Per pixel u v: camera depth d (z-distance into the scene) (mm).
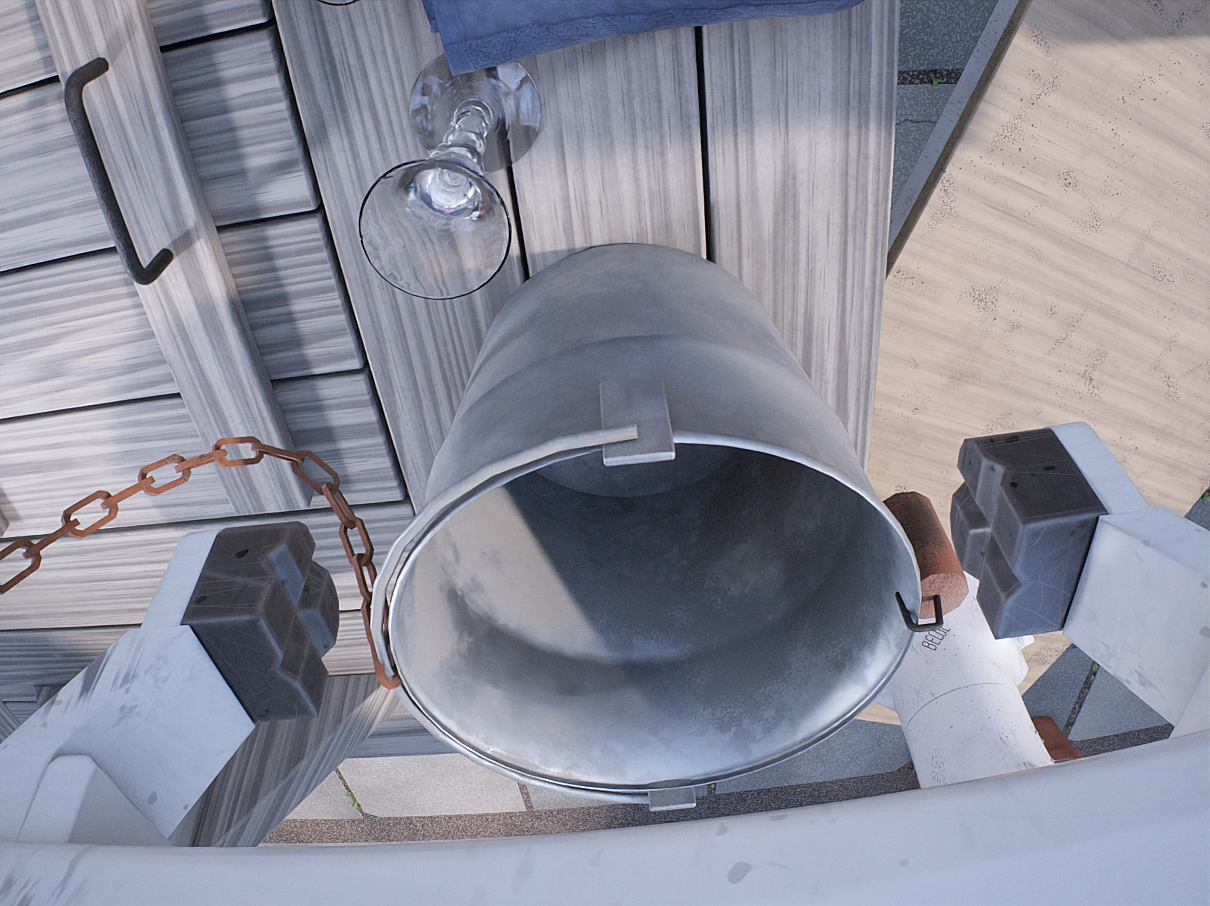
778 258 528
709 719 498
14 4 403
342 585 691
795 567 523
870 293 545
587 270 486
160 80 430
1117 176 571
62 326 534
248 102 454
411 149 478
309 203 494
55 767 70
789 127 477
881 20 439
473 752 450
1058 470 86
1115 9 496
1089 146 557
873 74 458
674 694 516
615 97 464
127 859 55
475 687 468
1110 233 599
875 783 2409
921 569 402
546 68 453
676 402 349
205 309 514
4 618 712
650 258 494
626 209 506
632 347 390
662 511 623
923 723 708
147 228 478
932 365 670
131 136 443
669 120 473
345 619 716
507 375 414
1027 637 797
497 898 50
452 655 461
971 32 1163
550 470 620
